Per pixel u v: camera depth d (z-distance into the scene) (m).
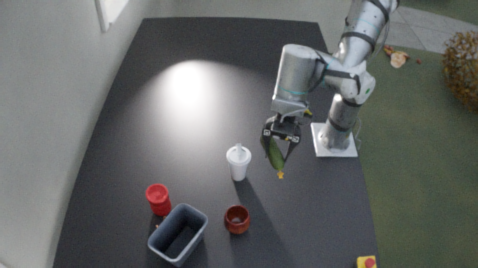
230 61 1.922
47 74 1.188
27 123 1.056
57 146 1.308
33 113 1.098
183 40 2.074
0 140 0.880
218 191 1.340
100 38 1.734
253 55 1.968
